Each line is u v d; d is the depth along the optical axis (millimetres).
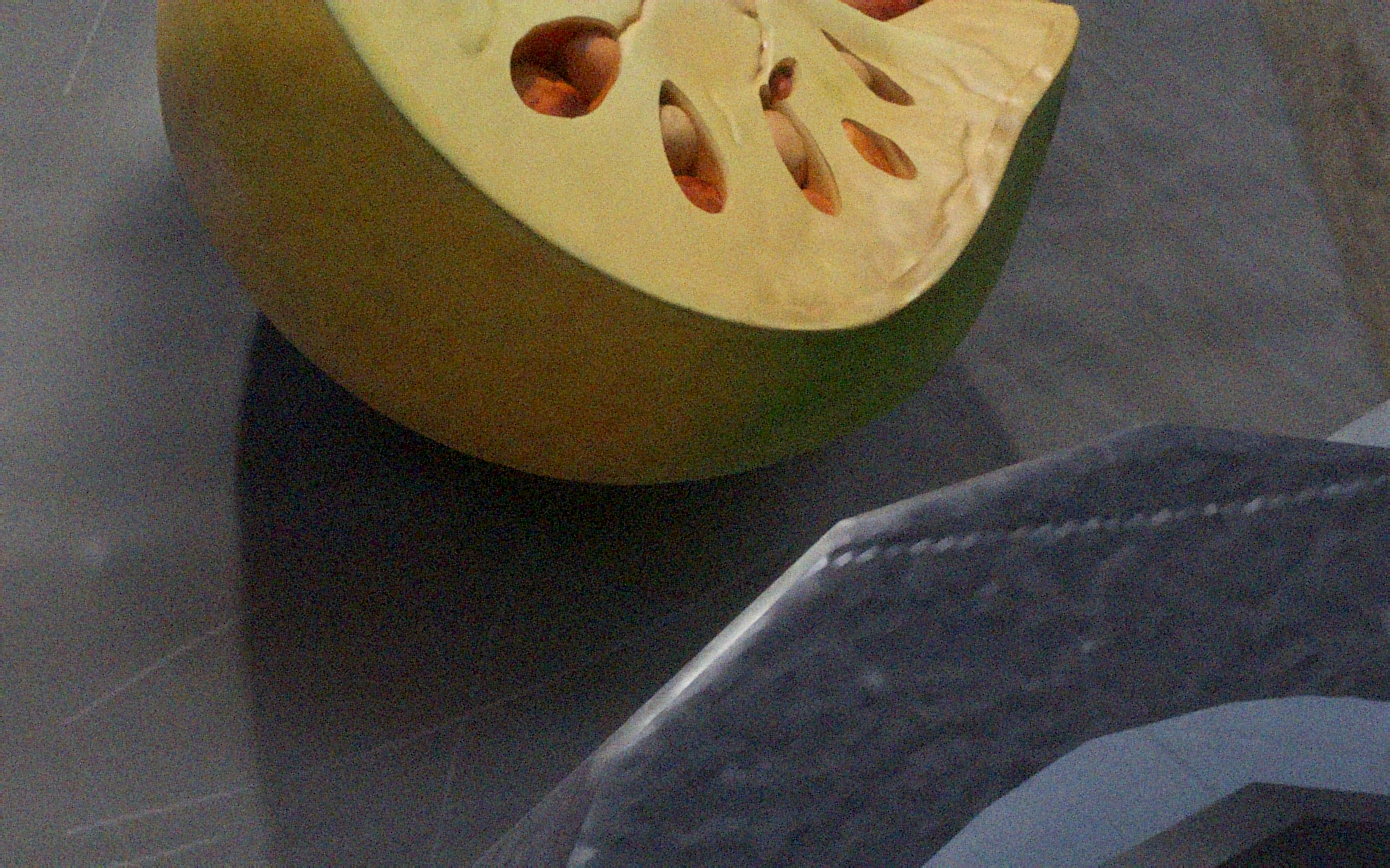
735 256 268
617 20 278
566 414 272
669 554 317
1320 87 533
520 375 269
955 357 333
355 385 282
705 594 317
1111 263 341
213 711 300
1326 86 532
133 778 296
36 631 298
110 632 300
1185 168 348
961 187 279
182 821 296
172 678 300
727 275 267
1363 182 526
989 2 299
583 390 269
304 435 312
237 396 311
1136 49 352
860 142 282
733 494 321
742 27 284
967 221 276
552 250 259
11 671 297
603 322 263
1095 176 345
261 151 267
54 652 298
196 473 308
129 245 314
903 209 277
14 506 302
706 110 276
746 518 321
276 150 266
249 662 303
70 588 301
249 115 267
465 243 261
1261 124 352
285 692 302
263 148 267
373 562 309
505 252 260
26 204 313
